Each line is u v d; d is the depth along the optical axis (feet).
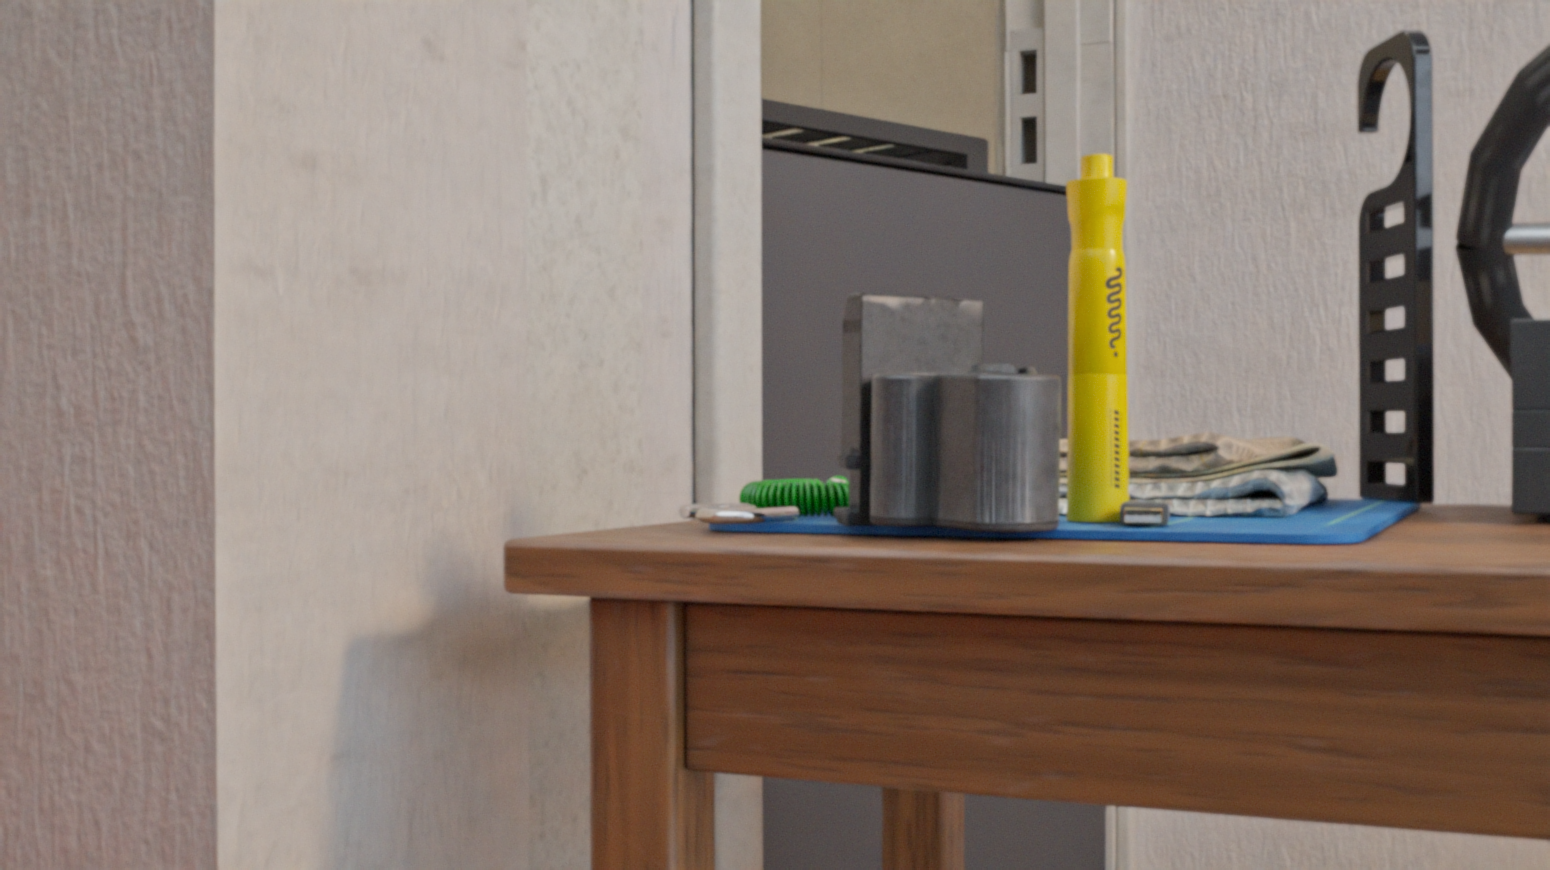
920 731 1.730
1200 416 5.277
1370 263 2.570
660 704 1.823
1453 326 4.981
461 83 2.129
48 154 1.827
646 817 1.830
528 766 2.266
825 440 4.263
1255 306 5.209
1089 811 5.005
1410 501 2.414
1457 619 1.462
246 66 1.776
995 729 1.699
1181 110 5.297
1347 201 5.100
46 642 1.829
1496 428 4.935
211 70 1.736
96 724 1.801
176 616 1.756
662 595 1.771
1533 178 4.892
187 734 1.751
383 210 1.986
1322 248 5.129
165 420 1.761
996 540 1.802
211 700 1.738
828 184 4.271
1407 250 2.420
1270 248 5.190
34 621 1.836
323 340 1.889
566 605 2.354
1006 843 4.744
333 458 1.904
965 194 4.627
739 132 2.743
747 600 1.733
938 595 1.650
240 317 1.768
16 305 1.846
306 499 1.862
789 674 1.788
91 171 1.802
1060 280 4.911
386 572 1.990
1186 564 1.555
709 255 2.679
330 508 1.899
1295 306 5.161
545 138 2.307
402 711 2.017
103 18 1.795
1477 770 1.519
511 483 2.231
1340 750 1.567
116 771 1.790
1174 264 5.307
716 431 2.678
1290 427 5.168
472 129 2.151
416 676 2.042
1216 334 5.256
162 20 1.762
